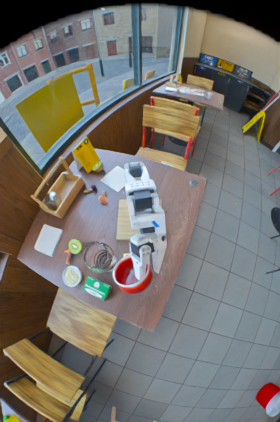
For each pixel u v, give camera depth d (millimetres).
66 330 729
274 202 1448
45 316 975
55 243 536
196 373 1077
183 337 1156
